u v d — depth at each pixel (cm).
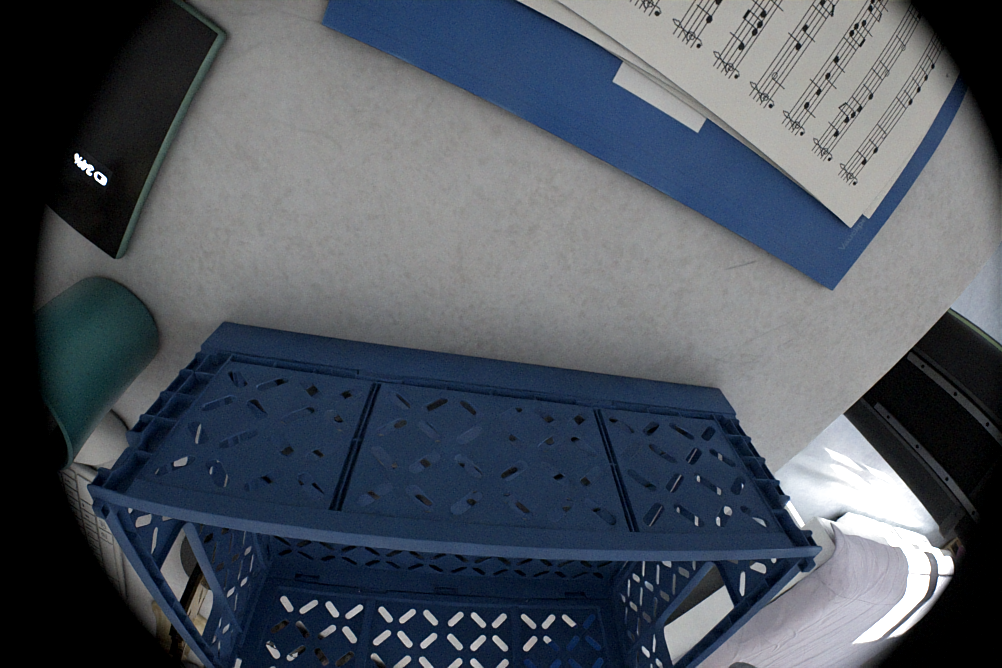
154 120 18.1
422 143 20.8
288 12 17.3
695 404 28.0
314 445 18.8
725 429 27.5
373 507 16.9
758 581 22.6
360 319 25.4
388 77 19.2
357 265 23.7
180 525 20.4
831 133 20.7
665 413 27.1
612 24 17.8
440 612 35.7
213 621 24.5
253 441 18.1
